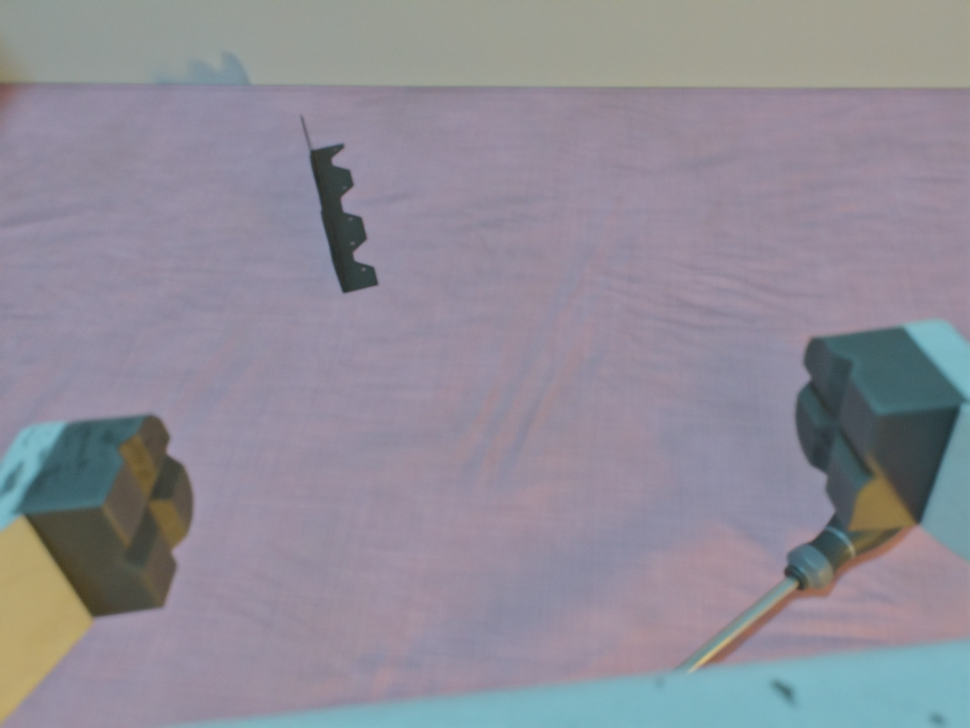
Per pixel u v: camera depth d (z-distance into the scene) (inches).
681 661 18.26
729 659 18.21
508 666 18.48
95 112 32.86
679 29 28.99
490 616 19.20
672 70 30.36
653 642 18.56
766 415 21.95
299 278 26.39
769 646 18.31
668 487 20.88
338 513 21.14
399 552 20.36
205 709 18.42
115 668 19.14
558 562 19.88
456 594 19.59
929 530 3.45
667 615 18.90
